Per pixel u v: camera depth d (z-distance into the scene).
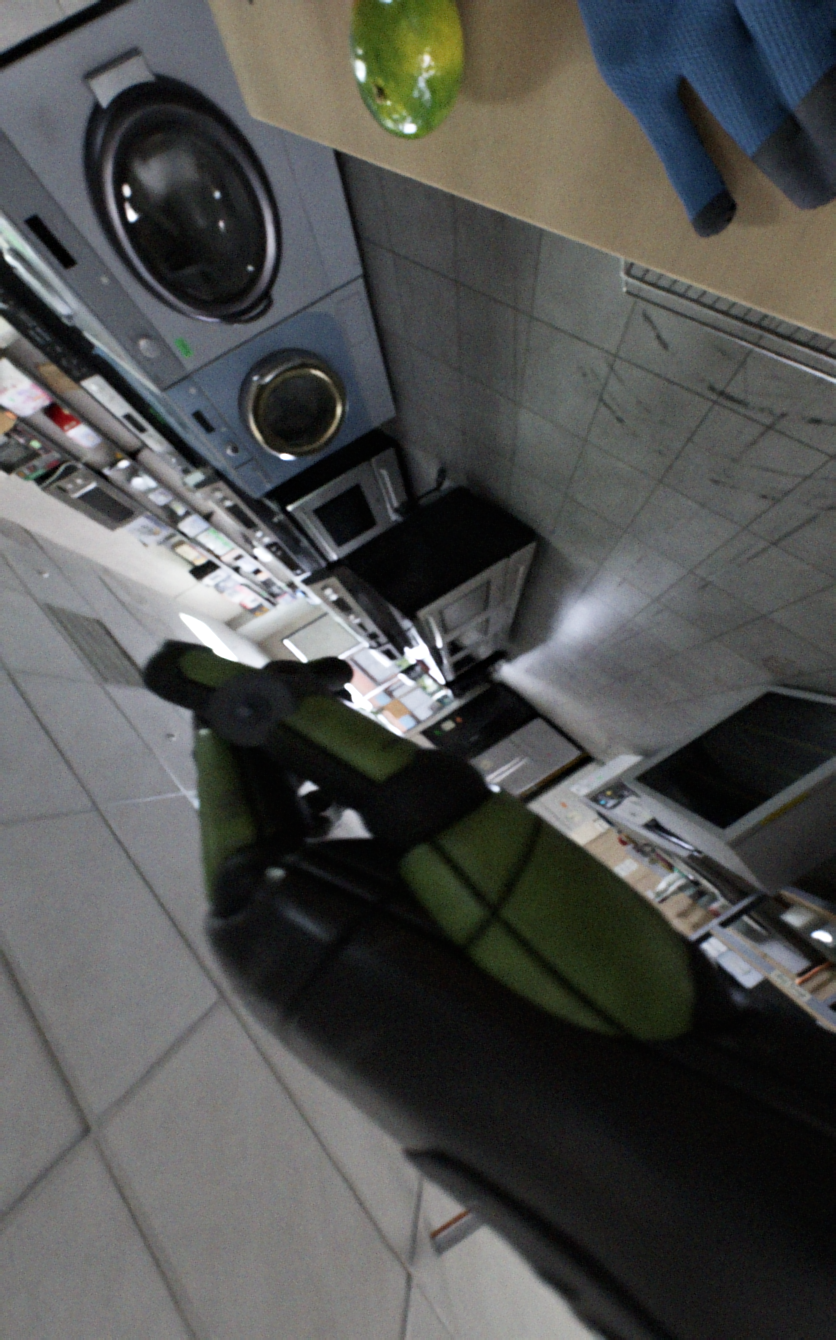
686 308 0.934
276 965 0.052
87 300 1.212
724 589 1.546
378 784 0.064
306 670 0.117
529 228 1.035
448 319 1.459
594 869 0.059
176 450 3.852
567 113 0.225
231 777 0.075
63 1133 1.075
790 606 1.390
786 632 1.496
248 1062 1.561
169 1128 1.237
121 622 4.140
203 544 5.829
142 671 0.079
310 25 0.282
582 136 0.228
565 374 1.297
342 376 1.864
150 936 1.684
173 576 6.039
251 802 0.070
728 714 1.759
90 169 1.011
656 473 1.349
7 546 3.654
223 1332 1.001
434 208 1.170
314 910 0.054
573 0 0.193
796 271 0.211
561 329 1.187
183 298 1.295
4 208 1.003
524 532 2.187
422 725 7.543
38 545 4.201
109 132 0.970
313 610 8.566
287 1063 1.671
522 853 0.056
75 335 2.750
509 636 4.262
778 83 0.167
